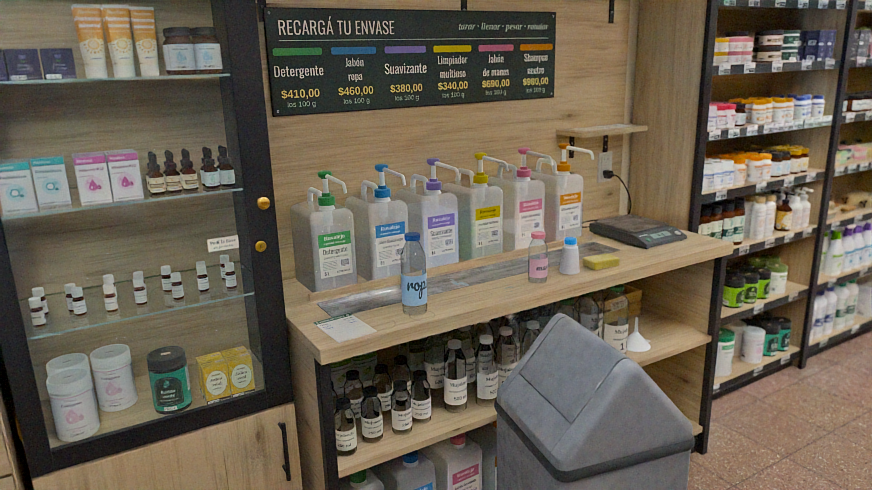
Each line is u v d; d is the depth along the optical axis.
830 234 3.366
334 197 1.825
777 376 3.080
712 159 2.619
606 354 1.486
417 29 2.029
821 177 2.882
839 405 2.817
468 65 2.155
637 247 2.234
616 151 2.616
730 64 2.386
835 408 2.794
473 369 2.011
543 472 1.491
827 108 2.846
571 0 2.329
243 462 1.656
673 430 1.498
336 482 1.637
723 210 2.685
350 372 1.845
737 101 2.691
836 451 2.497
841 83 2.770
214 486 1.629
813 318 3.166
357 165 2.038
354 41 1.932
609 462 1.450
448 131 2.184
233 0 1.399
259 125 1.487
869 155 3.183
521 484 1.620
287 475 1.682
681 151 2.457
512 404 1.632
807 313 3.065
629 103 2.627
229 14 1.401
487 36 2.168
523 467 1.596
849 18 2.702
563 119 2.434
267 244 1.560
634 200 2.699
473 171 2.273
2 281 1.292
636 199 2.688
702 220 2.562
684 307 2.460
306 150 1.940
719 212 2.593
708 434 2.485
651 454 1.485
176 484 1.575
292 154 1.921
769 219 2.784
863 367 3.145
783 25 2.954
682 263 2.136
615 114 2.567
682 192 2.484
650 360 2.211
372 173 2.071
